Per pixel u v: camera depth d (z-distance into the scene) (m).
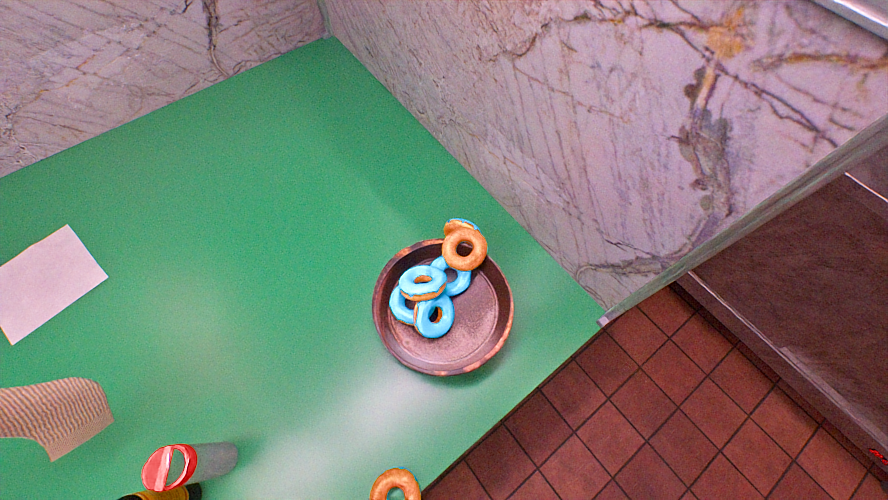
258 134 1.043
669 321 1.635
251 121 1.063
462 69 0.748
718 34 0.362
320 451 0.708
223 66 1.103
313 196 0.958
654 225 0.572
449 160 1.018
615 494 1.348
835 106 0.323
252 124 1.058
